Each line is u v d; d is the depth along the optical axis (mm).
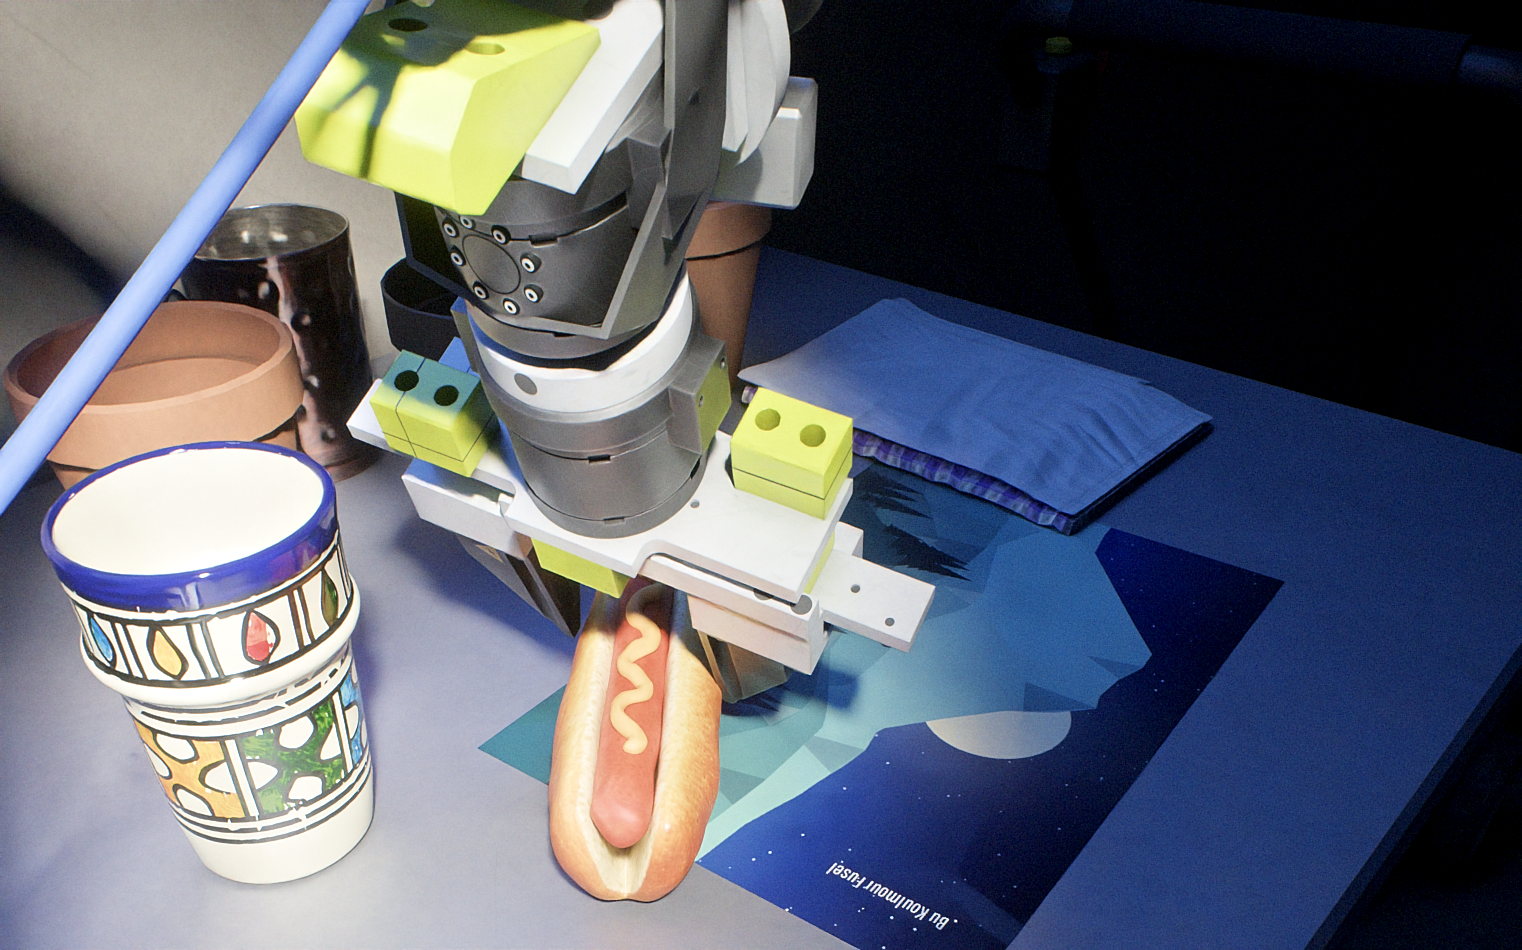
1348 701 487
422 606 547
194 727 370
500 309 294
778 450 347
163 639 346
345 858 429
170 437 461
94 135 594
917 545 580
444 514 415
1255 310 1829
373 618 540
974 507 606
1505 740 1553
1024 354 703
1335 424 669
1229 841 429
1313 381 2179
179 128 621
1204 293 1663
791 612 364
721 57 268
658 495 355
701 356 323
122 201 615
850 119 992
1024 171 947
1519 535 580
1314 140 1730
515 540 407
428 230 305
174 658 350
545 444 329
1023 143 933
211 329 534
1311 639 519
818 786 453
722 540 362
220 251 616
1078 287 1392
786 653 386
